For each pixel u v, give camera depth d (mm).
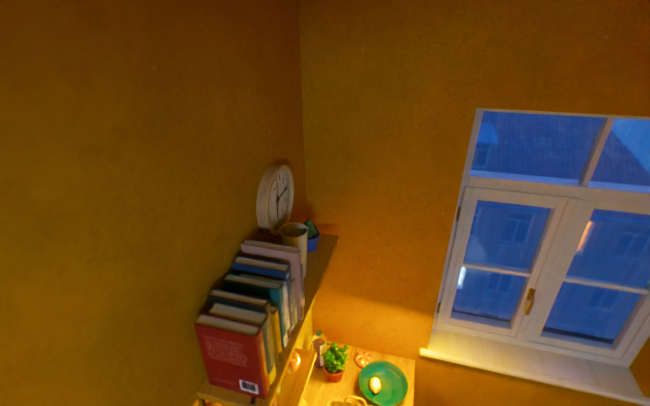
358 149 1482
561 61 1139
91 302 572
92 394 597
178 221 763
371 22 1239
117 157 586
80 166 523
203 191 840
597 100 1163
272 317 899
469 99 1270
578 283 1679
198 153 802
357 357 1975
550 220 1560
